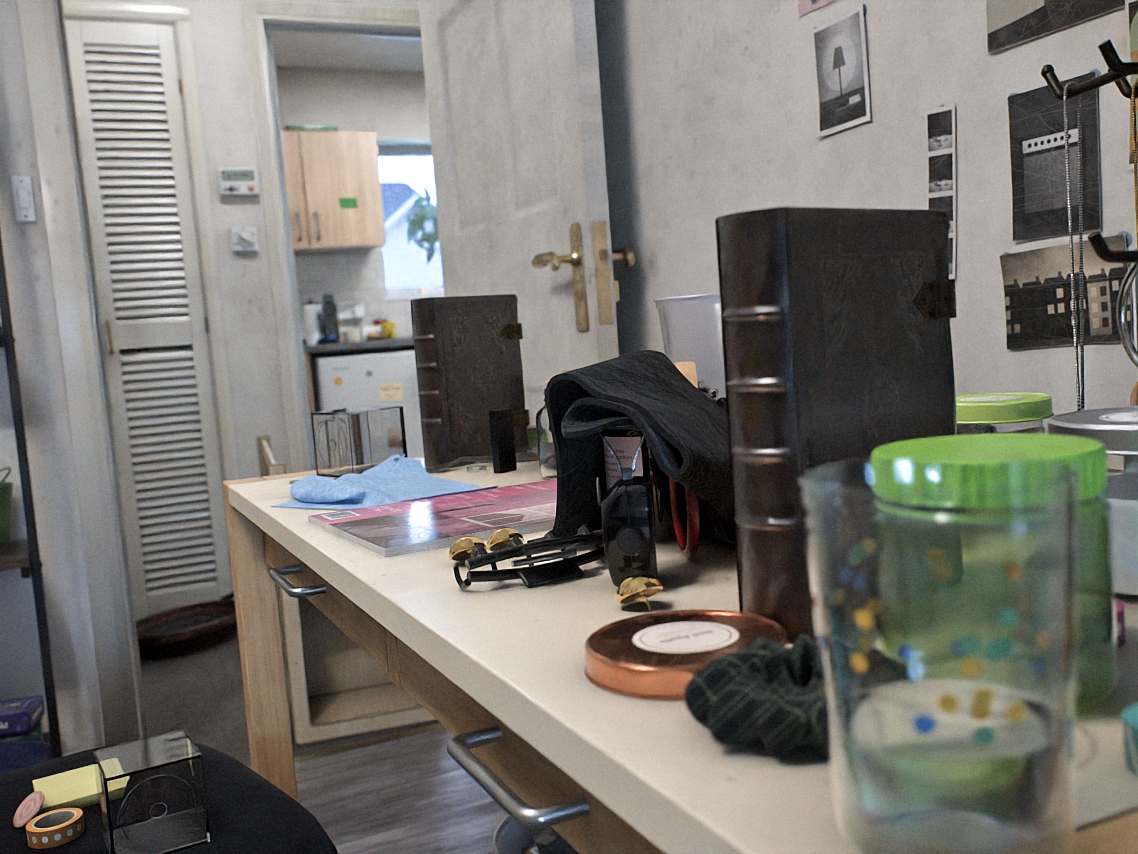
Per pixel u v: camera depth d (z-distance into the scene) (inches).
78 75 137.57
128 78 140.08
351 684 108.69
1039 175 43.83
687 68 66.27
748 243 19.64
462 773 89.86
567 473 29.28
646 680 17.72
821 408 20.00
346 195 227.28
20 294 82.69
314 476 45.42
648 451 32.17
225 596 144.88
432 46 92.08
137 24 140.13
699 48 64.88
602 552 27.49
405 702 103.83
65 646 85.24
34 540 76.75
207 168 144.44
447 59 90.36
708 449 25.99
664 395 28.43
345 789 88.50
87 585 85.66
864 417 20.87
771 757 15.08
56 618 84.87
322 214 225.40
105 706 86.05
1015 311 45.66
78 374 84.01
